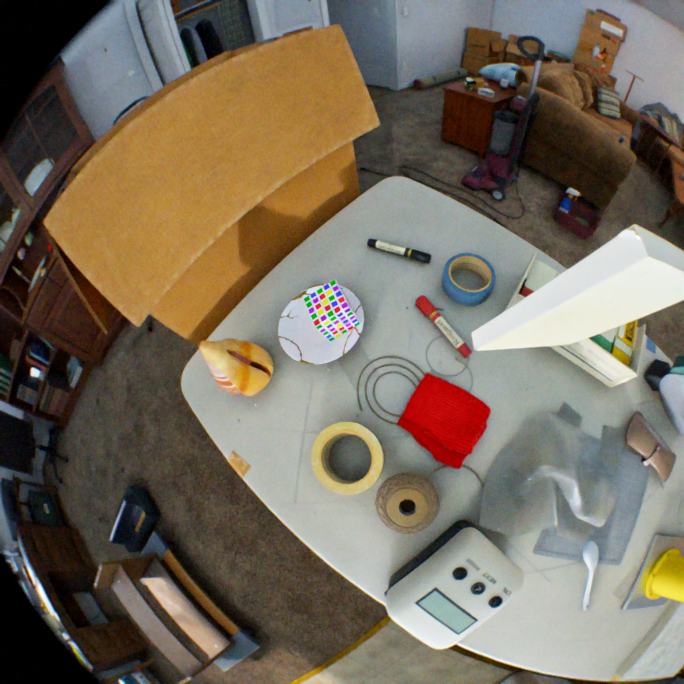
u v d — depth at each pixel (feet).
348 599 2.880
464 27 6.982
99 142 0.928
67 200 0.460
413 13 5.213
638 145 6.232
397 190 2.142
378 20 5.456
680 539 0.991
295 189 1.797
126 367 4.186
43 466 2.874
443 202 2.079
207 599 2.380
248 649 2.014
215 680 1.658
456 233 1.950
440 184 5.651
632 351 1.401
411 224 1.987
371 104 1.451
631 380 1.516
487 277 1.718
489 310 1.714
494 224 1.989
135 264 0.925
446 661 2.367
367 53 7.153
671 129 5.224
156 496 3.281
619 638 0.770
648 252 0.326
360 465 1.399
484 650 0.932
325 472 1.239
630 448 1.351
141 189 0.785
